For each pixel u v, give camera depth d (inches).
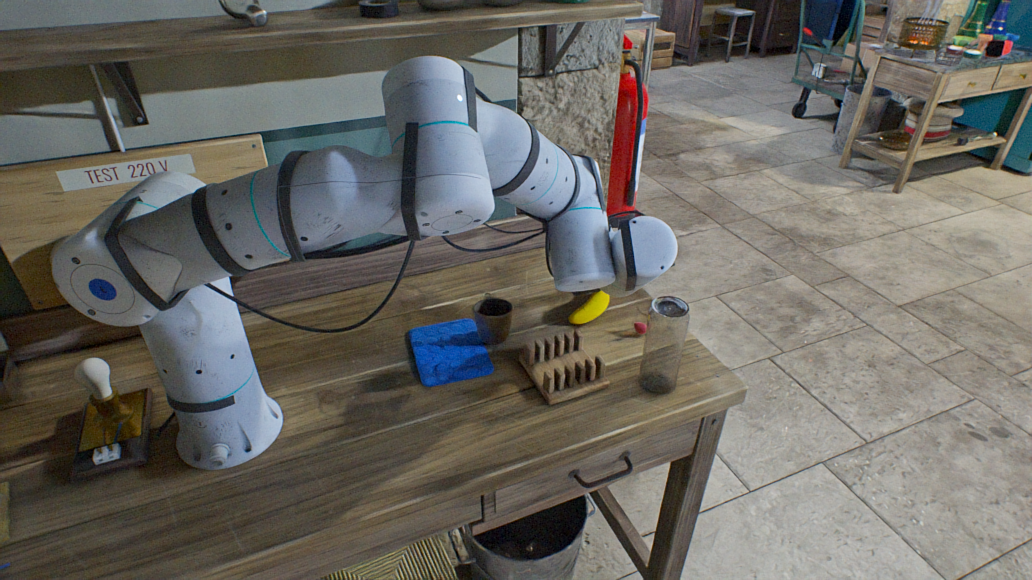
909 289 113.05
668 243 37.69
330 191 24.88
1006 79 139.80
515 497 39.89
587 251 37.74
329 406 41.08
